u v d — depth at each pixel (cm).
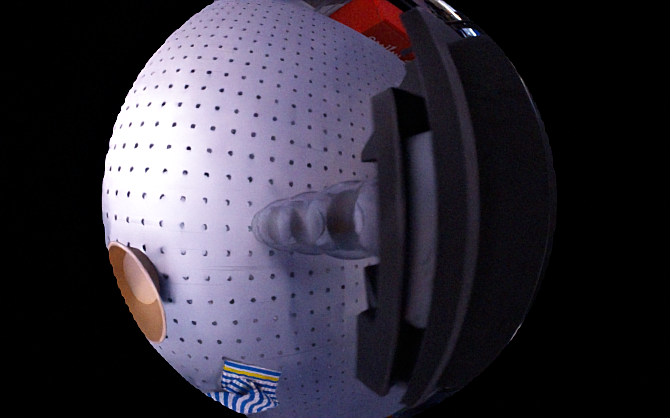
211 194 21.4
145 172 16.7
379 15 69.7
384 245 5.0
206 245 20.4
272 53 27.2
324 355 26.9
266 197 25.3
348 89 35.5
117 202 13.3
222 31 21.9
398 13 81.1
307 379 24.4
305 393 23.6
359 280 32.2
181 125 19.4
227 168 22.7
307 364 25.0
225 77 22.8
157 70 15.8
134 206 15.3
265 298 23.5
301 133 29.0
